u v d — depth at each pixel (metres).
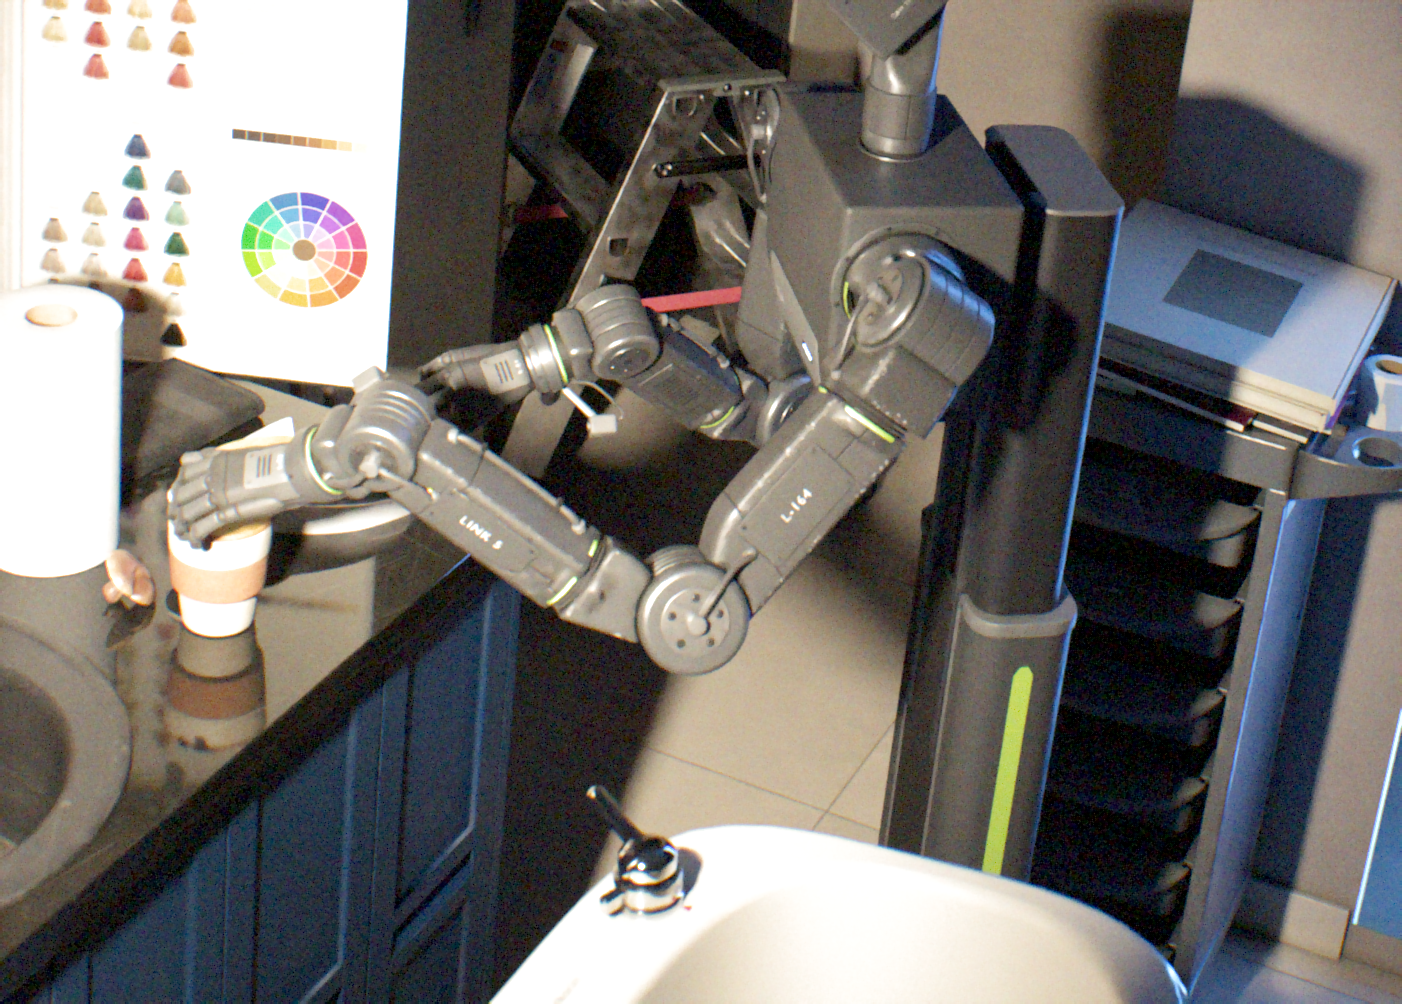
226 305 2.744
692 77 4.047
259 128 2.675
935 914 2.044
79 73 2.655
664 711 3.834
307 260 2.726
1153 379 2.982
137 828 2.078
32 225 2.712
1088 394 2.491
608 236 4.047
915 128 2.411
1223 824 3.112
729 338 4.726
